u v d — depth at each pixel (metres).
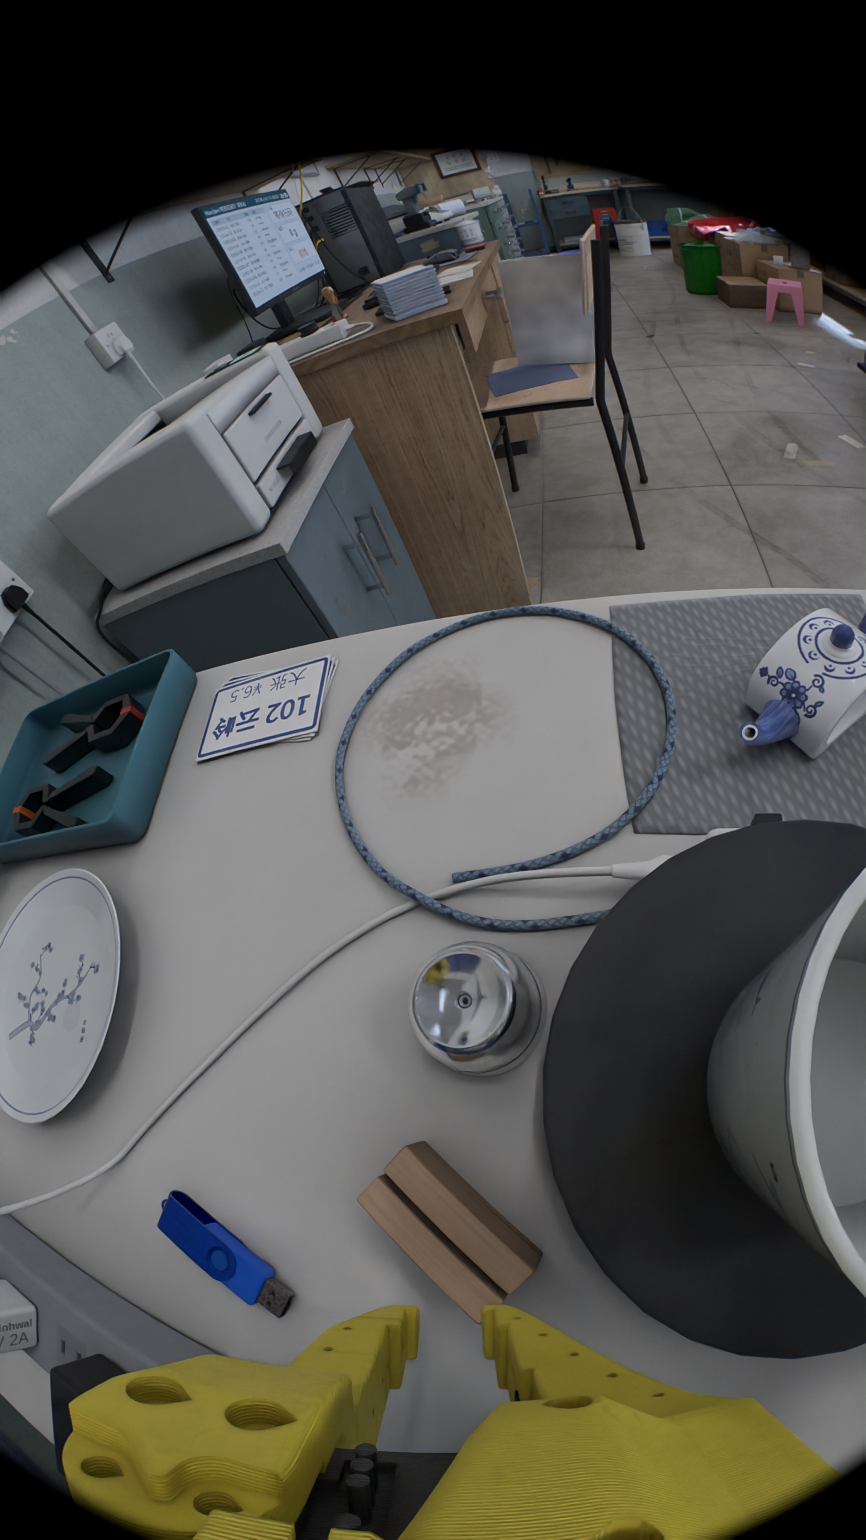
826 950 0.058
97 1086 0.244
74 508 0.592
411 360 0.697
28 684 0.712
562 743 0.229
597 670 0.237
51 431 0.636
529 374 1.004
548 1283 0.151
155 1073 0.234
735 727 0.203
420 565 1.156
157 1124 0.223
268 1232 0.187
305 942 0.233
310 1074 0.209
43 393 0.590
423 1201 0.157
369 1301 0.165
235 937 0.248
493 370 1.077
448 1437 0.135
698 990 0.137
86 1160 0.229
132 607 0.755
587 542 1.312
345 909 0.233
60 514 0.599
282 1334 0.168
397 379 0.734
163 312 0.766
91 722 0.346
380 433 0.844
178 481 0.567
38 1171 0.237
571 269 0.734
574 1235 0.155
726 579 1.117
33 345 0.526
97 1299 0.181
